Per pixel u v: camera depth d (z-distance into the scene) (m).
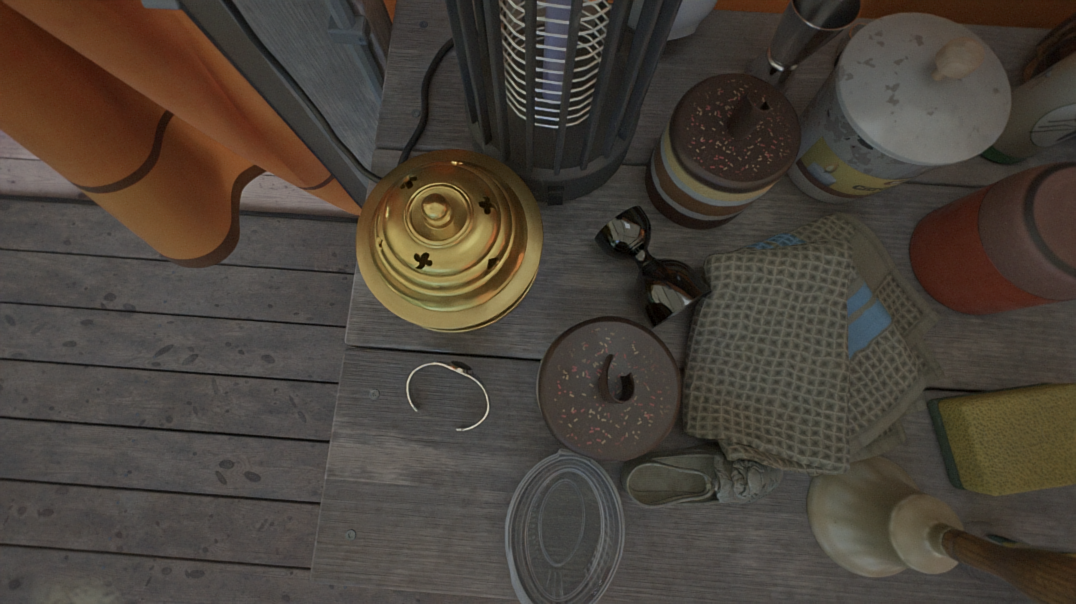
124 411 1.196
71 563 1.125
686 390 0.323
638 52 0.226
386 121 0.384
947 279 0.331
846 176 0.322
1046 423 0.304
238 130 0.764
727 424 0.305
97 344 1.230
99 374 1.214
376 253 0.280
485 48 0.333
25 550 1.131
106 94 0.672
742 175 0.292
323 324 1.252
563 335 0.273
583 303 0.353
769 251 0.312
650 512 0.324
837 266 0.300
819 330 0.302
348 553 0.320
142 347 1.228
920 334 0.342
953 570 0.317
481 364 0.345
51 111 0.592
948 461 0.325
